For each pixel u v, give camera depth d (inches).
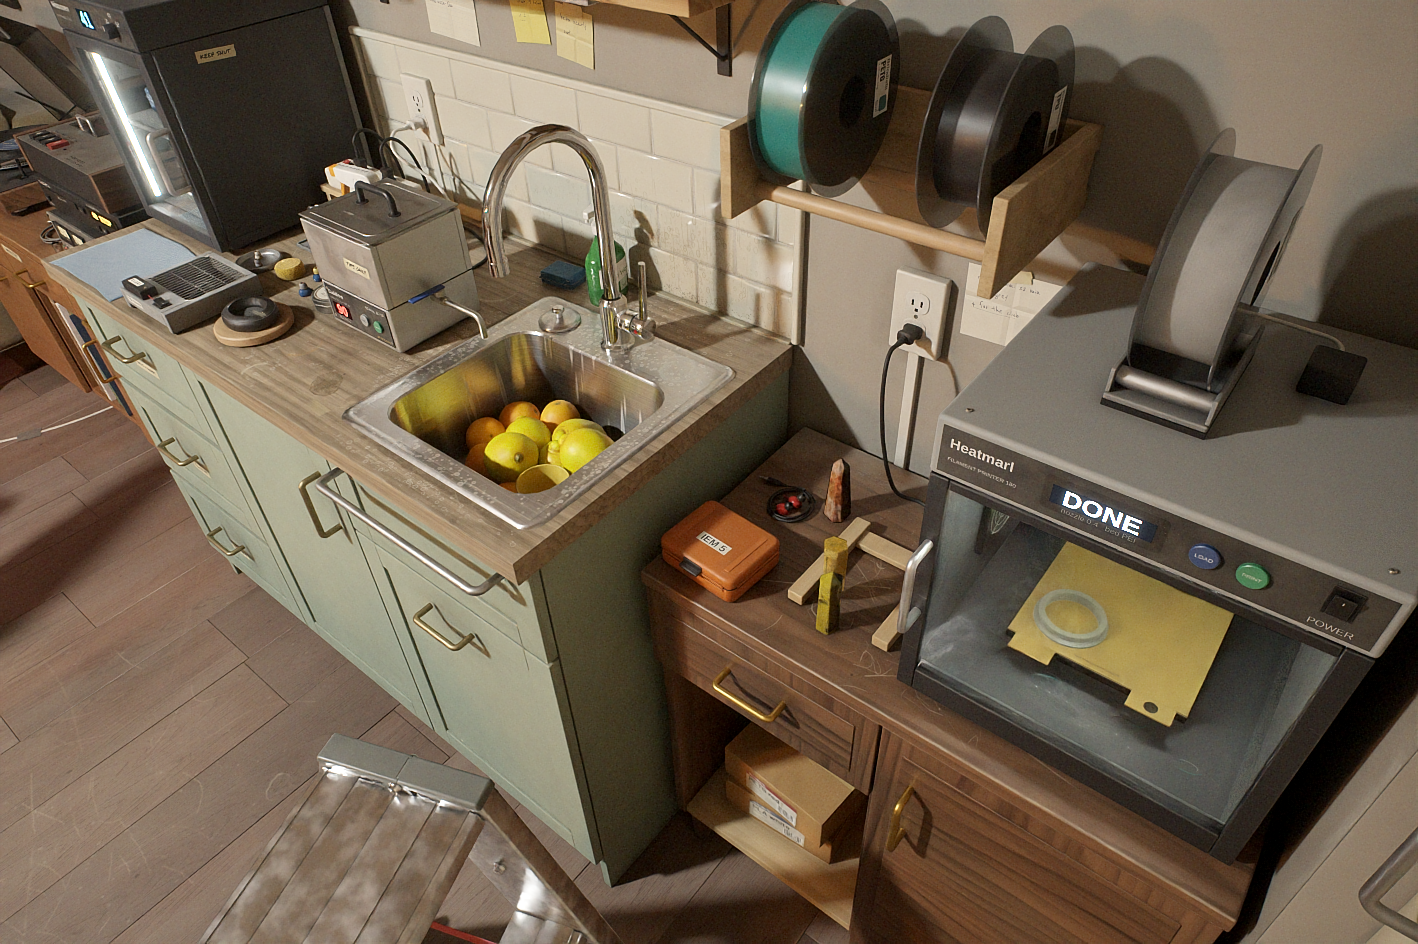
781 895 63.58
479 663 54.65
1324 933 30.40
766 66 36.19
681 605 47.11
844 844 61.45
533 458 50.31
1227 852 33.44
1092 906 38.52
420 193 54.69
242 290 59.68
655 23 48.59
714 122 48.90
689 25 47.28
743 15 44.94
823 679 42.35
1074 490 29.13
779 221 50.12
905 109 41.04
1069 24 35.87
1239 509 26.97
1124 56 35.24
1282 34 31.76
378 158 73.01
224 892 65.17
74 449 105.95
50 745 75.12
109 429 108.67
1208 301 26.91
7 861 67.53
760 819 62.50
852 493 52.05
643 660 54.93
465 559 47.09
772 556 46.76
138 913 64.22
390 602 58.95
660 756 62.30
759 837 62.04
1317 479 27.85
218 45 59.42
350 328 57.39
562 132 44.33
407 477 45.99
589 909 42.24
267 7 60.89
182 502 97.99
